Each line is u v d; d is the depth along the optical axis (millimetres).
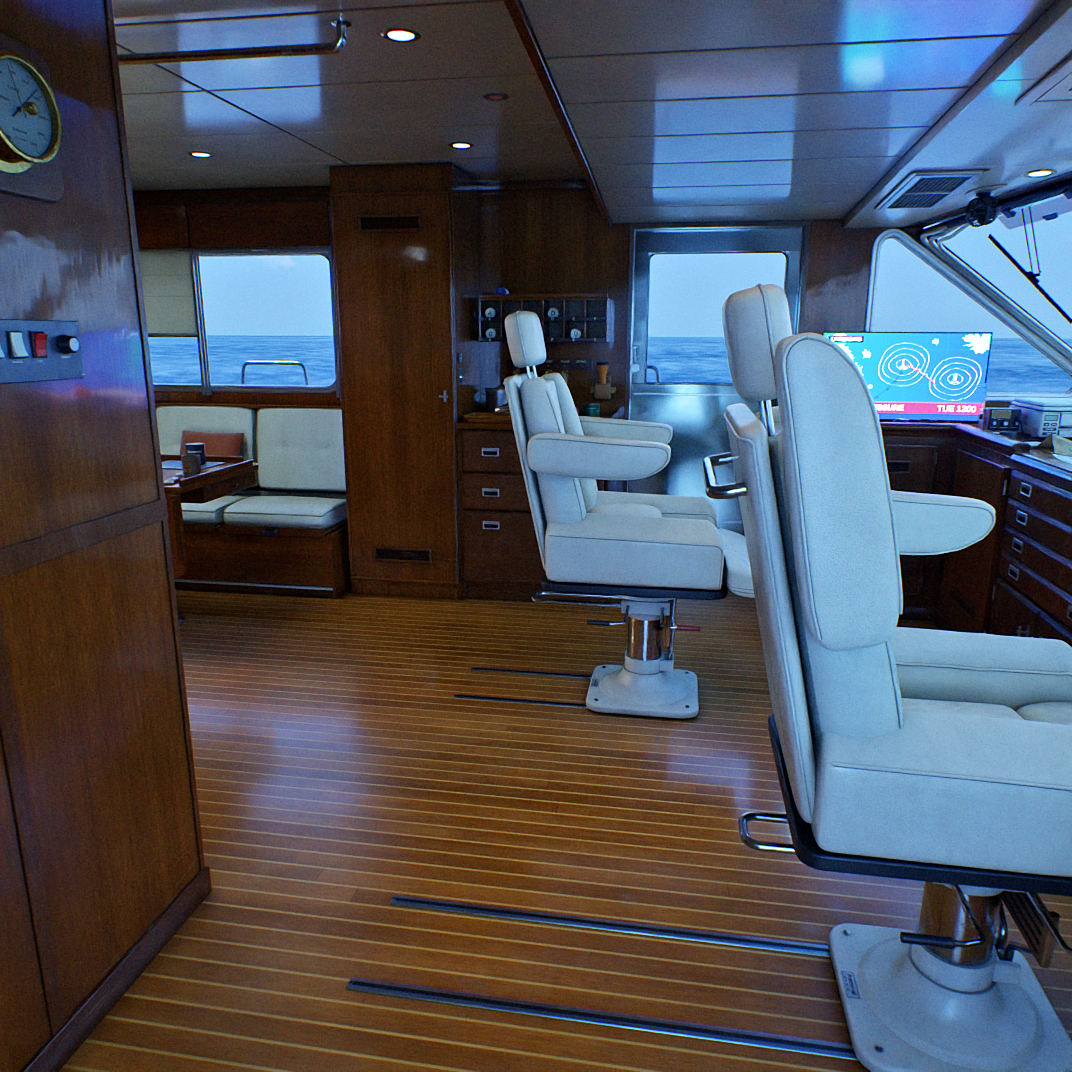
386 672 3220
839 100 2279
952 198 3248
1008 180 2968
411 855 2086
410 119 2909
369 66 2339
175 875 1816
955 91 2198
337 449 4385
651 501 3031
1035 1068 1443
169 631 1757
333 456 4389
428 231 3690
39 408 1373
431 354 3819
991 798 1202
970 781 1203
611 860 2069
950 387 3759
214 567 4162
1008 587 2972
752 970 1711
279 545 4072
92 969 1561
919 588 3782
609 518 2666
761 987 1667
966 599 3373
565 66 2058
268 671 3225
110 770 1588
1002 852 1219
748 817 1617
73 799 1492
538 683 3123
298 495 4570
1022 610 2833
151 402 1658
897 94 2226
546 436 2533
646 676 2924
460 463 3942
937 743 1236
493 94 2593
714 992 1653
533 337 2690
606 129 2567
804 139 2646
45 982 1437
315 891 1950
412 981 1679
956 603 3463
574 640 3566
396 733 2726
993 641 1607
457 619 3825
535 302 4165
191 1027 1565
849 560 1109
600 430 3078
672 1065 1487
